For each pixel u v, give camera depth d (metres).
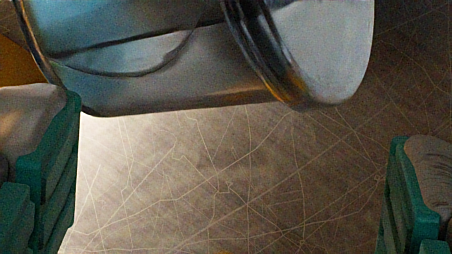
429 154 0.179
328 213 0.423
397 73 0.406
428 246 0.155
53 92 0.184
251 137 0.431
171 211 0.448
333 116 0.417
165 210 0.449
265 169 0.430
